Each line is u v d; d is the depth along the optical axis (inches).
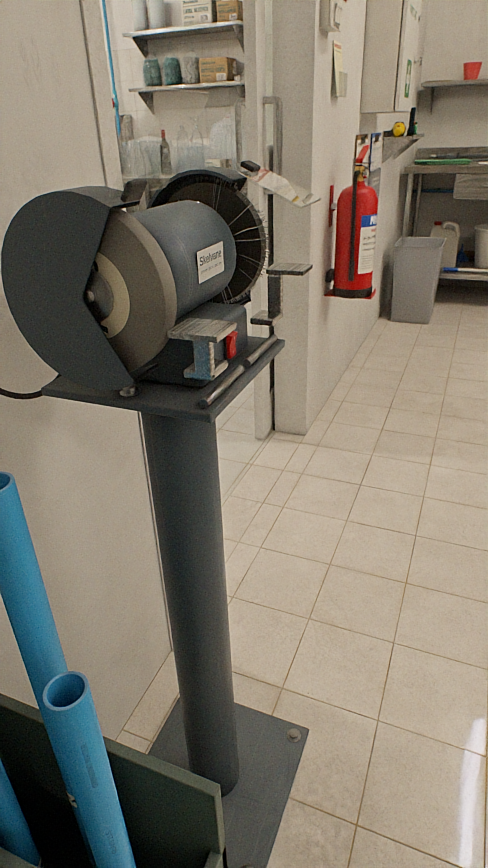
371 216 75.72
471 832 37.02
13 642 30.69
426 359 111.75
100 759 17.48
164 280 17.65
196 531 27.52
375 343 120.99
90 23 28.55
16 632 18.37
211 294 23.72
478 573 58.24
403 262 125.94
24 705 26.48
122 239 17.33
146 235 17.48
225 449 82.71
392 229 136.48
